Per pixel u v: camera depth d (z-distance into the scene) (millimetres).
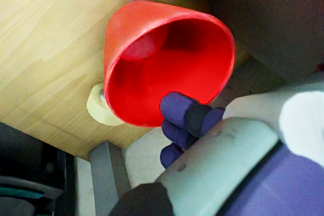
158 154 316
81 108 267
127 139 328
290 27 122
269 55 173
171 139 97
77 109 266
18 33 194
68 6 193
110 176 268
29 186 294
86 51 224
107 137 312
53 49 212
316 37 114
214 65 171
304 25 113
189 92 186
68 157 389
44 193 310
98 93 228
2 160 278
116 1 203
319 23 93
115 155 305
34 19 191
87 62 232
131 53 231
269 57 175
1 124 341
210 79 175
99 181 273
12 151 327
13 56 205
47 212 340
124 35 132
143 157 328
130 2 207
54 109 255
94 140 308
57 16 195
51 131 274
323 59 108
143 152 334
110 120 213
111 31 168
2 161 277
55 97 246
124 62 229
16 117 247
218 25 132
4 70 210
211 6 226
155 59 235
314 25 109
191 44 194
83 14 201
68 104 257
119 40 133
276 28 135
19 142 352
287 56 148
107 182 264
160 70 221
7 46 198
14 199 379
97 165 293
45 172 321
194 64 192
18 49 203
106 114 210
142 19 133
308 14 106
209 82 175
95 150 314
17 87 225
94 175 284
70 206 319
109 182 263
